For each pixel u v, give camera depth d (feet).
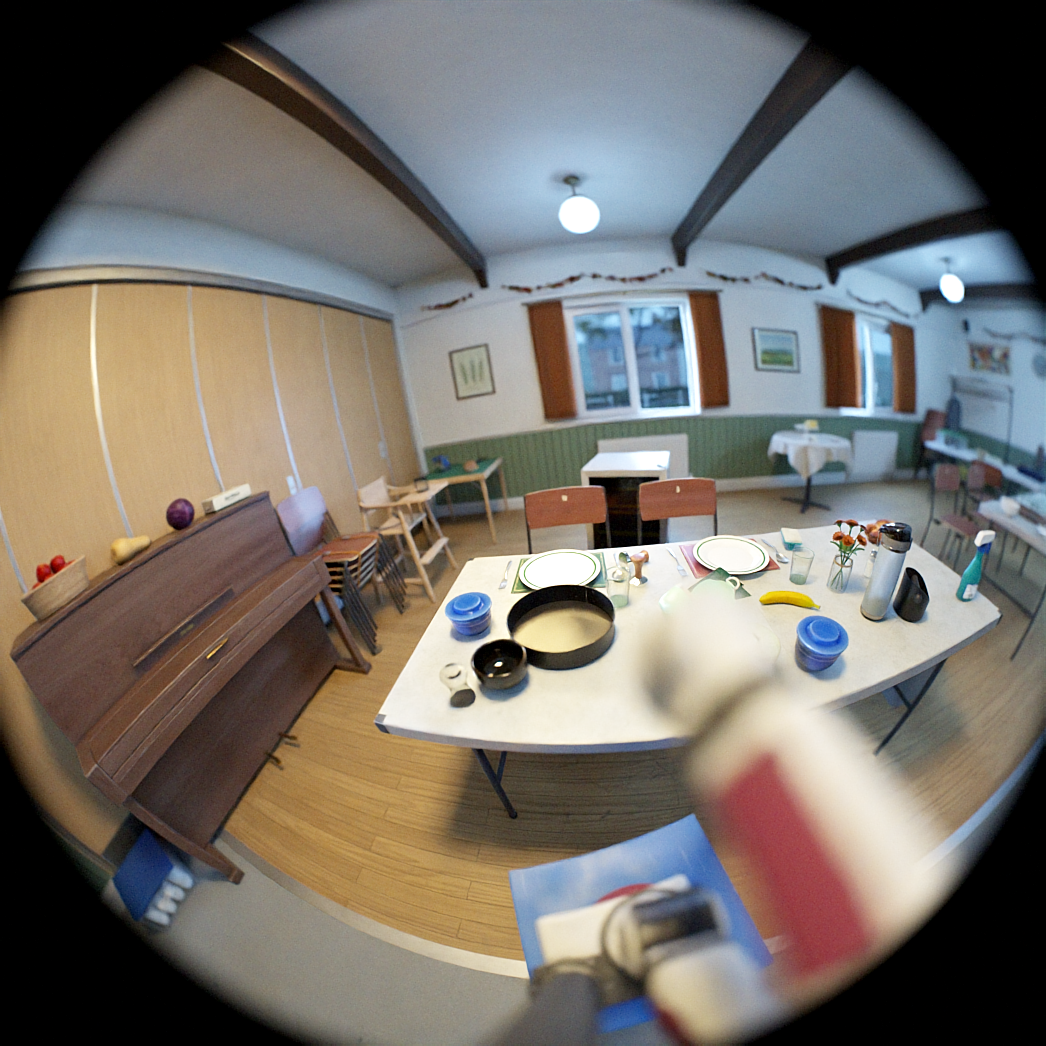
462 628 2.647
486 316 10.574
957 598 1.323
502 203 6.091
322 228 5.084
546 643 2.523
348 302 7.974
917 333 6.564
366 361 9.309
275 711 3.932
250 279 4.401
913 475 9.152
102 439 2.104
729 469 11.315
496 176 4.845
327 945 1.109
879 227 3.373
